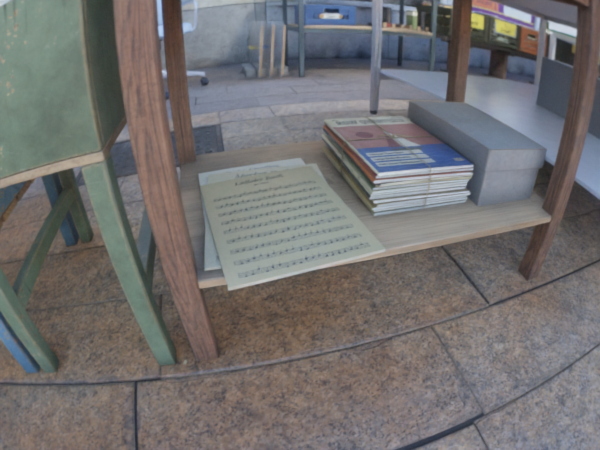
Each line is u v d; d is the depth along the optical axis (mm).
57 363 540
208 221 597
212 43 2978
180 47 662
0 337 449
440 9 2461
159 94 337
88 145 341
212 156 844
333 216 595
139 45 298
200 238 575
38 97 288
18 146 309
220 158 832
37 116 300
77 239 869
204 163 813
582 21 395
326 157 824
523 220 612
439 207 647
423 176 596
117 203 397
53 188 752
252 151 860
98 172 362
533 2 1173
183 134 780
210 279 498
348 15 2353
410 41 3376
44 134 314
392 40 3337
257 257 512
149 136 358
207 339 558
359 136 709
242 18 2903
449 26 2431
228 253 520
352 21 2384
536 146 618
